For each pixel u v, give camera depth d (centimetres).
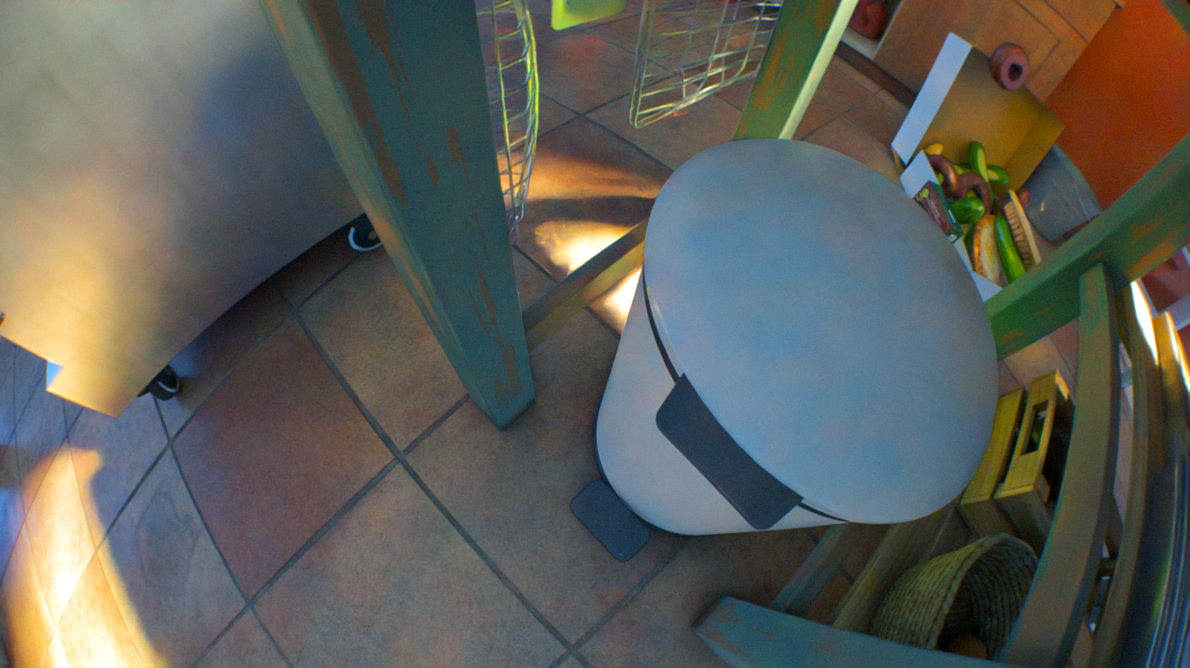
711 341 16.8
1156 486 7.9
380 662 46.6
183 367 57.4
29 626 42.3
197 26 16.7
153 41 14.7
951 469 14.9
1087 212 48.0
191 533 50.3
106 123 17.2
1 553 46.1
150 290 35.6
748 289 16.4
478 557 50.1
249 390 55.9
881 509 15.6
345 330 58.0
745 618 38.1
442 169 16.0
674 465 26.3
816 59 28.7
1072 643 8.4
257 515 51.2
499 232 22.7
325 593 48.7
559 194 64.0
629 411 30.0
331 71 9.1
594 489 47.7
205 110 24.7
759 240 16.8
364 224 55.2
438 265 21.2
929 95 50.7
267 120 30.7
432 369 56.2
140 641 45.1
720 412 17.1
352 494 52.0
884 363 14.9
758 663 29.5
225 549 49.8
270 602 48.2
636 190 64.3
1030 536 26.4
